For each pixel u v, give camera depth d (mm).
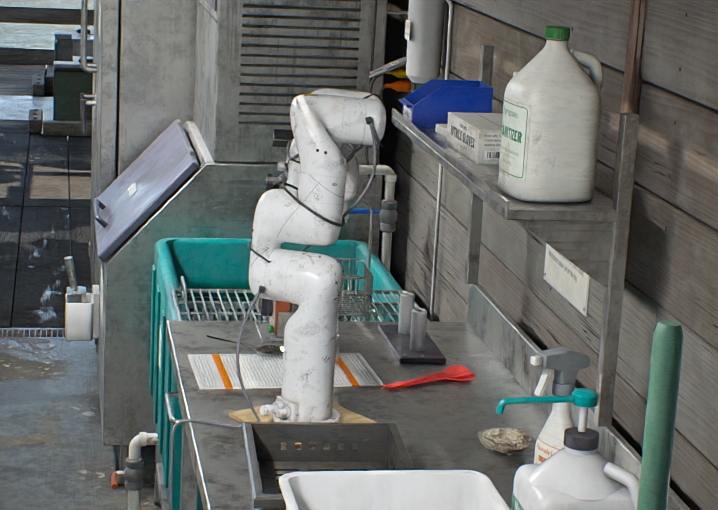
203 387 3336
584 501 2295
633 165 2823
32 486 5109
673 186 2915
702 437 2772
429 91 3695
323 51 4926
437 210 4624
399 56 5265
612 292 2870
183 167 4960
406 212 5134
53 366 6279
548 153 2844
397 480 2510
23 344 6527
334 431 2956
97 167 6037
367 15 4924
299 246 4916
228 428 3117
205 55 5231
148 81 5703
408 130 3583
